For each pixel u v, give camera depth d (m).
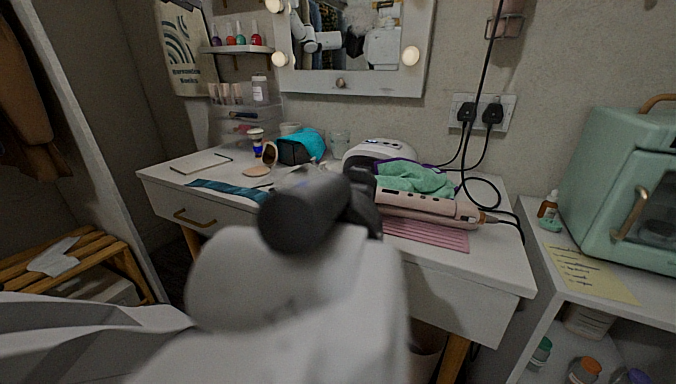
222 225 0.621
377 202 0.474
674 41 0.471
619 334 0.602
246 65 0.934
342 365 0.065
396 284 0.105
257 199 0.552
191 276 0.134
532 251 0.514
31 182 0.995
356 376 0.064
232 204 0.561
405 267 0.414
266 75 0.912
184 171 0.692
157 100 1.268
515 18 0.494
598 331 0.601
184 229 0.825
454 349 0.499
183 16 0.917
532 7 0.537
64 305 0.341
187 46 0.968
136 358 0.356
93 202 0.923
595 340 0.618
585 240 0.442
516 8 0.485
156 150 1.395
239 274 0.130
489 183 0.631
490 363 0.633
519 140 0.645
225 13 0.883
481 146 0.690
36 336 0.254
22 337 0.247
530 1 0.534
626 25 0.489
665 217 0.490
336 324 0.078
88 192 0.903
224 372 0.061
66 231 1.116
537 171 0.655
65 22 0.998
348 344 0.071
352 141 0.864
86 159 0.784
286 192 0.112
